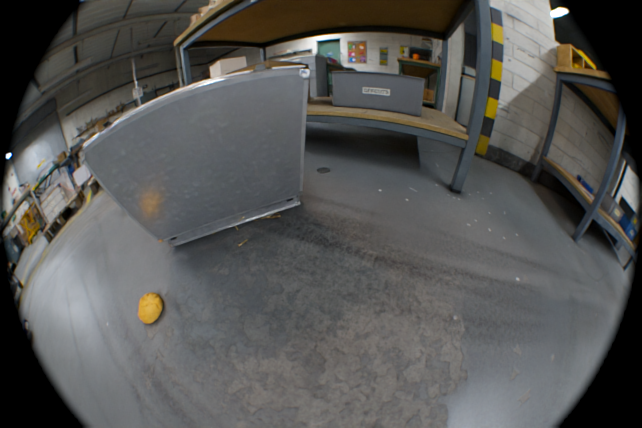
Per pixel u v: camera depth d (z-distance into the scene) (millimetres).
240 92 199
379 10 528
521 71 391
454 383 149
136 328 204
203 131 216
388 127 546
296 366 212
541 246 306
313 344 241
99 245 375
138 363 146
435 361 190
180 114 176
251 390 174
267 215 492
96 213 576
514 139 684
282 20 683
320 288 323
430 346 213
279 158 331
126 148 152
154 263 351
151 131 165
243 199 373
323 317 278
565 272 193
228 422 120
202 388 158
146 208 248
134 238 421
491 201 511
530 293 216
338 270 353
